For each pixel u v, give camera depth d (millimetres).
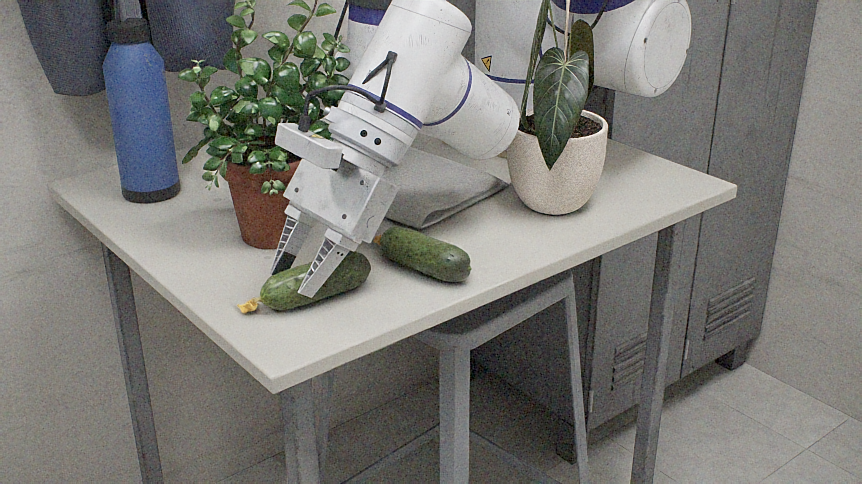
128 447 1821
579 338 1899
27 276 1578
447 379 1300
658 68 1422
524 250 1293
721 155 1926
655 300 1585
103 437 1778
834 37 1959
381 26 1124
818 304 2167
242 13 1189
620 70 1401
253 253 1287
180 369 1834
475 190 1432
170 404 1847
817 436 2120
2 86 1449
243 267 1252
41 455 1709
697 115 1825
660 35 1397
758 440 2108
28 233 1554
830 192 2065
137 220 1379
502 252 1288
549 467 2029
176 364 1824
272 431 2038
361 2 1253
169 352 1804
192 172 1537
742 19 1809
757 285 2210
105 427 1773
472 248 1299
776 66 1939
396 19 1108
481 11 1540
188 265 1257
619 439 2111
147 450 1702
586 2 1346
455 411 1311
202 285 1209
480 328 1292
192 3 1464
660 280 1563
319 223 1369
